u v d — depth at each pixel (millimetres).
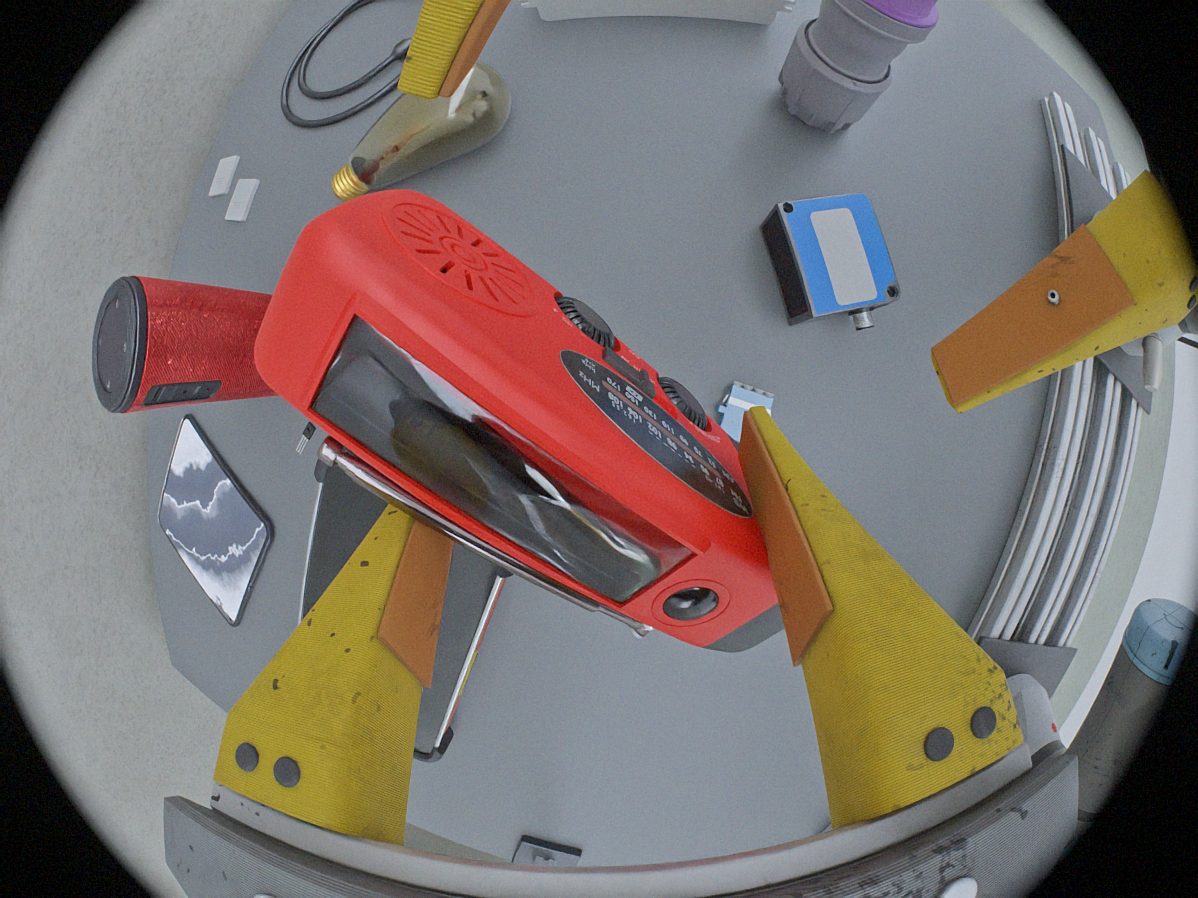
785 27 225
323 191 282
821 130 237
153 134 239
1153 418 803
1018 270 227
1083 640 964
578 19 243
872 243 206
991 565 258
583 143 258
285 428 309
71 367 243
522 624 304
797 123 239
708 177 253
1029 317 56
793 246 212
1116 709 82
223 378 214
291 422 307
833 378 260
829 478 268
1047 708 182
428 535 80
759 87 238
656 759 309
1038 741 161
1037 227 217
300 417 306
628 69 247
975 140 216
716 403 271
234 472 322
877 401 258
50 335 202
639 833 324
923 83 215
